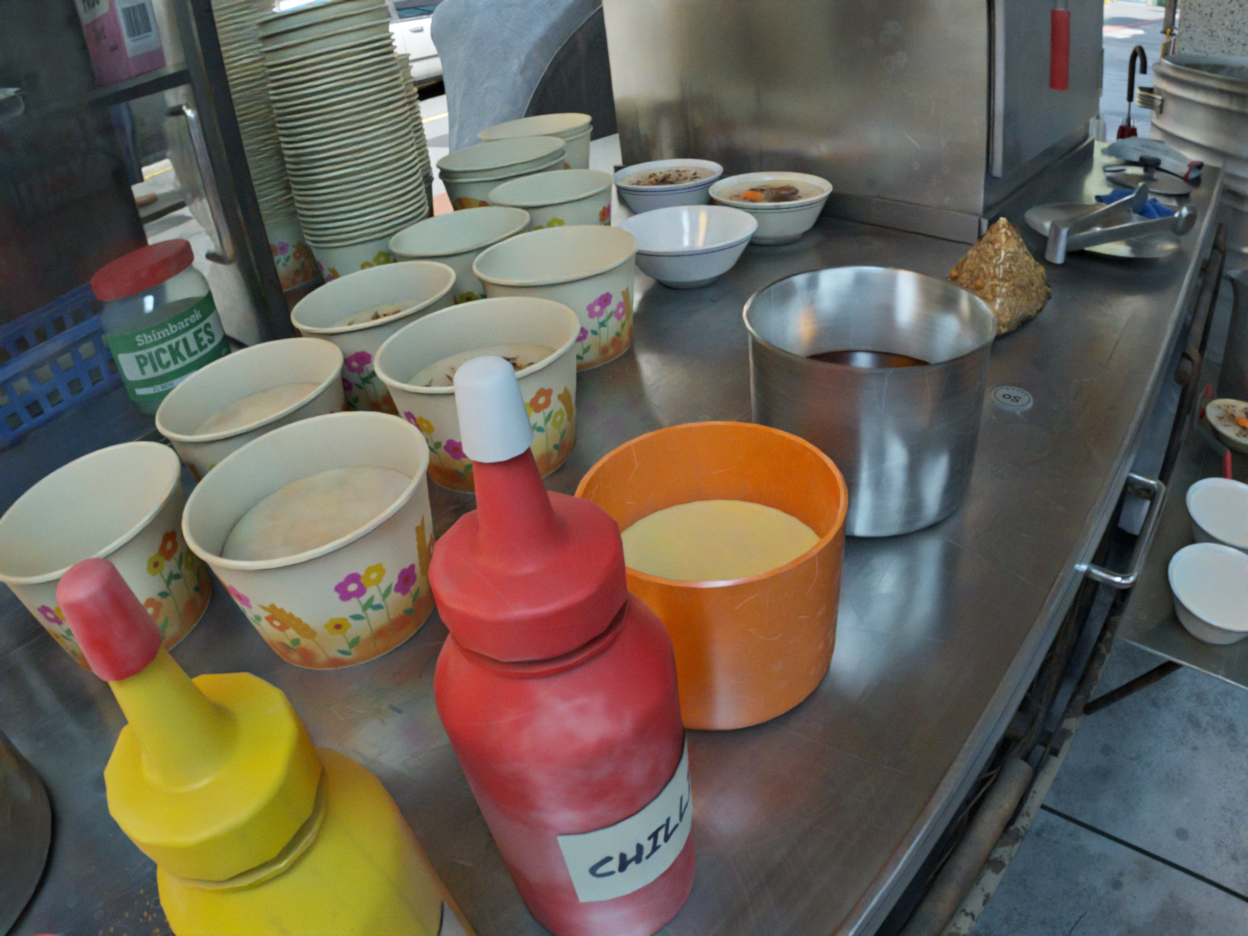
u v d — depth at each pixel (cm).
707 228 73.5
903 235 76.7
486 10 229.7
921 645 33.7
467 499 46.8
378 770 31.3
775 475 34.8
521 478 16.3
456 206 84.5
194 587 39.3
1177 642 63.7
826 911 24.3
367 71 61.5
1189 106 107.6
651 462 35.1
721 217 72.8
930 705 31.0
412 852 16.6
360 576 33.5
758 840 27.1
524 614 16.2
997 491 41.8
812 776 29.0
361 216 67.5
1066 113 83.0
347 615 34.2
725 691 29.4
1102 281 64.2
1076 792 103.0
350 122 63.0
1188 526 76.2
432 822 29.0
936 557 38.2
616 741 17.8
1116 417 46.3
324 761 16.3
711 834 27.5
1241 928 79.7
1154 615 67.0
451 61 238.1
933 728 30.0
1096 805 100.3
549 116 102.6
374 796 16.4
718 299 67.0
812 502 33.5
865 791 28.1
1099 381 50.2
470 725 18.0
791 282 43.8
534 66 224.1
